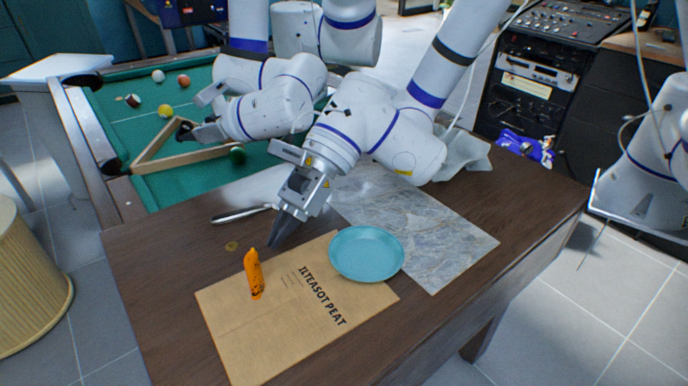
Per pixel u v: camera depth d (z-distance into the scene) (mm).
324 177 607
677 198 749
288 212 613
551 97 2031
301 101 717
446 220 805
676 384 1369
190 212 809
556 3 2150
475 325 800
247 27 774
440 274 685
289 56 1162
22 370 1352
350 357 557
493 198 875
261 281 621
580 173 2042
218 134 784
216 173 1048
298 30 1110
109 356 1401
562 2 2147
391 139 634
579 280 1746
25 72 1656
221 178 1029
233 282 657
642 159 763
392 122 632
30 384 1314
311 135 619
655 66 1611
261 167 1077
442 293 654
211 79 1606
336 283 661
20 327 1362
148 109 1359
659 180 748
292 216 609
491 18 611
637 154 774
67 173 1883
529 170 973
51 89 1385
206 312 608
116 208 863
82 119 1202
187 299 632
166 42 2818
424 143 648
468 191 894
